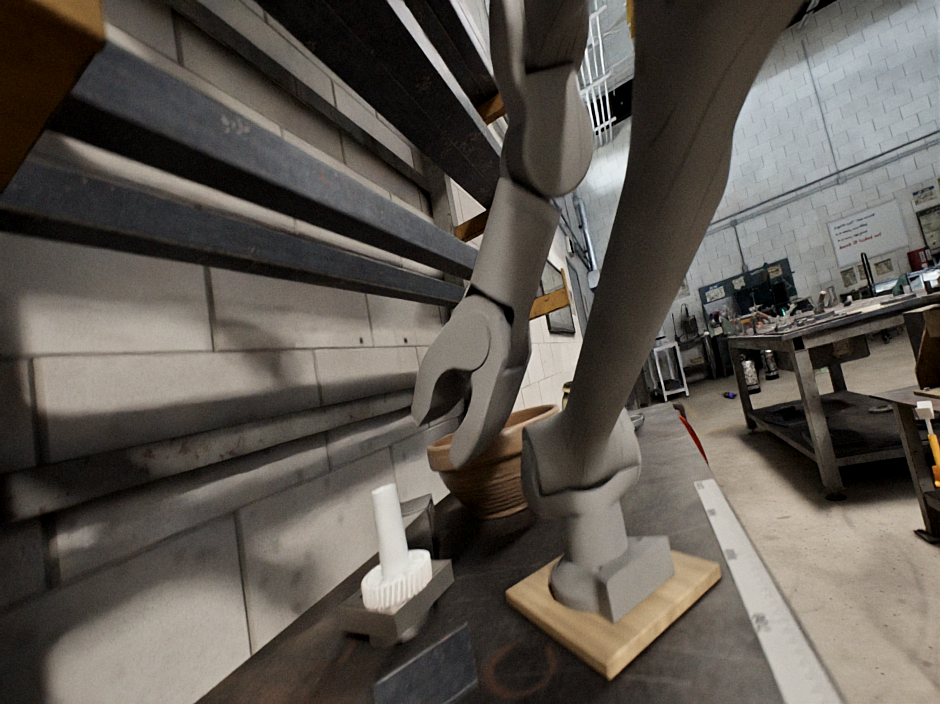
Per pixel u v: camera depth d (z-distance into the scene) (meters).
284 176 0.358
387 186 1.197
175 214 0.393
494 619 0.392
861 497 2.275
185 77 0.652
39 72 0.152
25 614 0.382
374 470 0.885
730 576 0.344
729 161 0.153
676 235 0.173
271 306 0.718
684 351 8.748
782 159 7.944
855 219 7.437
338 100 1.048
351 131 1.030
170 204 0.390
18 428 0.402
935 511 1.765
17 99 0.159
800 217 7.818
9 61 0.145
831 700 0.215
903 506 2.072
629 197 0.181
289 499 0.673
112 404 0.476
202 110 0.295
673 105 0.136
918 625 1.389
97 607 0.429
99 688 0.418
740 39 0.114
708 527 0.436
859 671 1.296
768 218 8.052
